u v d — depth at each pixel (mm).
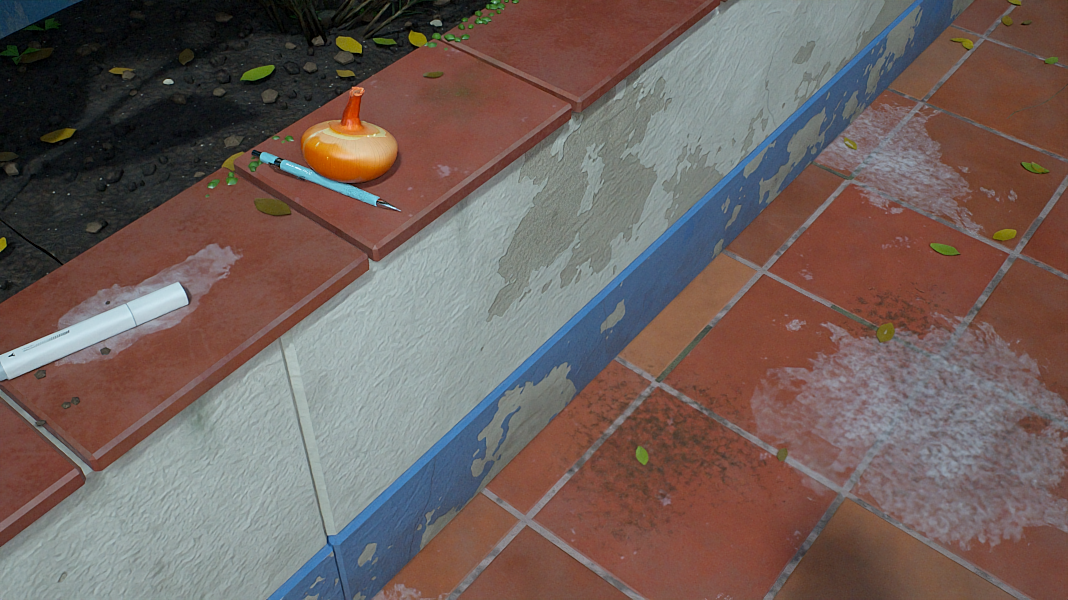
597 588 1093
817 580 1103
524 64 961
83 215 898
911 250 1458
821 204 1523
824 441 1228
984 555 1126
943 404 1268
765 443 1226
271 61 1055
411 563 1109
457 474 1102
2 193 916
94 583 727
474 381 1043
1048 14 1896
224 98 1014
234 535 835
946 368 1307
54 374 698
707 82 1156
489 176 866
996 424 1247
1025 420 1254
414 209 818
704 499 1170
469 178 847
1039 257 1451
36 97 1018
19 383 692
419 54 968
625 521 1149
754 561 1117
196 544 800
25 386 690
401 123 894
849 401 1270
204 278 762
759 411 1257
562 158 975
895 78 1739
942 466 1204
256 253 781
